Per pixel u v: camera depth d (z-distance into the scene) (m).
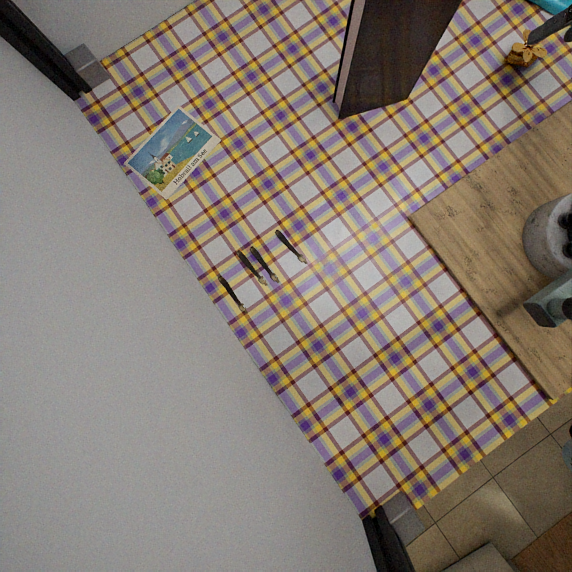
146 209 0.463
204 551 0.148
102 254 0.244
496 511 1.111
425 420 0.452
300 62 0.507
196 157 0.490
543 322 0.379
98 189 0.332
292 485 0.291
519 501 1.115
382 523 0.411
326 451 0.448
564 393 0.457
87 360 0.156
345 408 0.454
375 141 0.494
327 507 0.341
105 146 0.488
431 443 0.449
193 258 0.475
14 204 0.187
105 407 0.148
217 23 0.513
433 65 0.507
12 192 0.193
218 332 0.394
